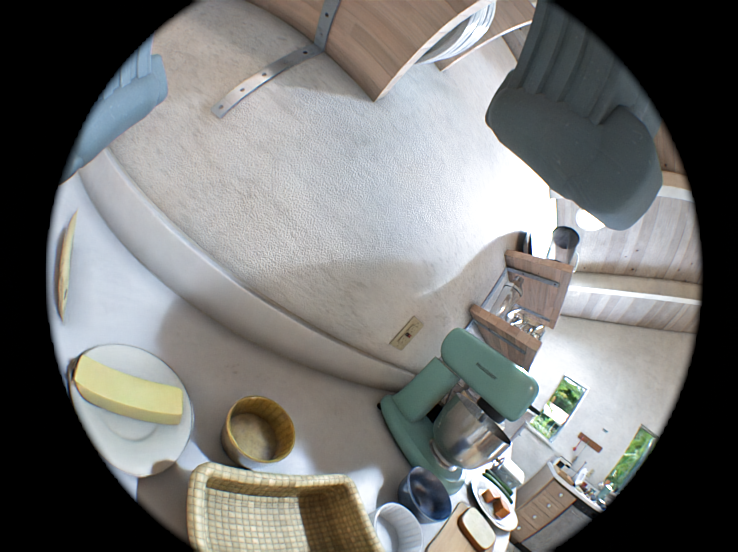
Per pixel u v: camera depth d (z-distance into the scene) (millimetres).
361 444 247
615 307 927
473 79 314
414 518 97
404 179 345
